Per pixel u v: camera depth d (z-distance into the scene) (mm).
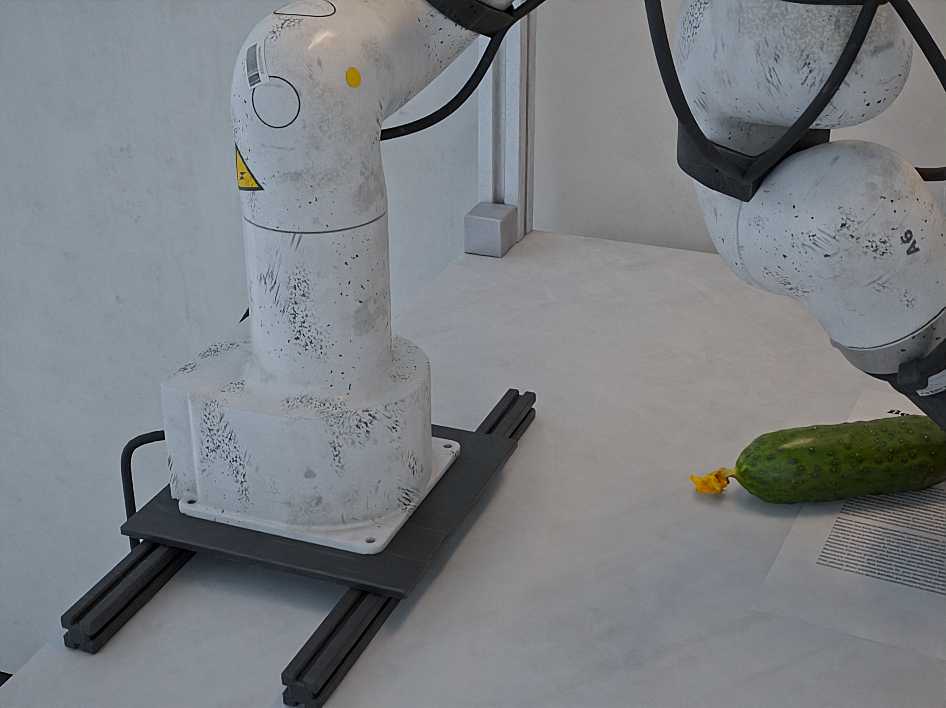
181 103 1452
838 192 653
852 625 766
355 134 727
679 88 584
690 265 1234
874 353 696
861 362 709
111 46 1453
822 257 657
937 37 1177
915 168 693
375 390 793
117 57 1456
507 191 1264
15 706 708
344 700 711
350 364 782
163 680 726
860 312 675
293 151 722
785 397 1008
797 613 776
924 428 870
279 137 720
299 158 724
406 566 771
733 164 657
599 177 1330
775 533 849
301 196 734
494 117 1242
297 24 713
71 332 1628
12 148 1549
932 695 714
